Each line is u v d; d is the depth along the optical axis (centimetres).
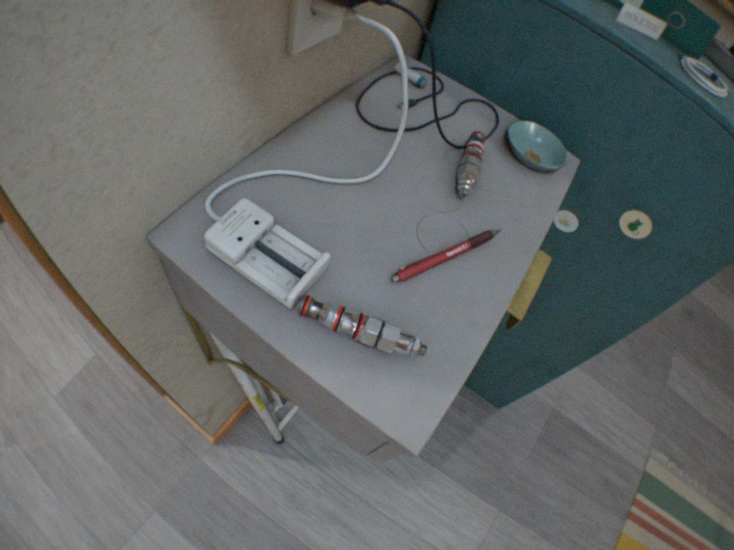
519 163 49.4
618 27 42.7
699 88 39.6
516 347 96.4
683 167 46.1
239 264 34.9
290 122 46.3
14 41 15.7
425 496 105.7
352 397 32.0
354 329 32.9
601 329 75.3
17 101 18.1
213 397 82.4
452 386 33.7
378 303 36.6
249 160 42.7
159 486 95.9
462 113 52.6
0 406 95.3
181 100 30.2
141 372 84.9
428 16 57.6
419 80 52.9
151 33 23.6
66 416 99.4
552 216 45.6
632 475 114.5
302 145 44.9
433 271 39.1
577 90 49.9
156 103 28.2
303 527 97.2
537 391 126.4
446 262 39.9
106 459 96.3
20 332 108.1
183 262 35.6
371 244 39.6
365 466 108.0
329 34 39.4
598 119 50.6
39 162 22.0
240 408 104.3
